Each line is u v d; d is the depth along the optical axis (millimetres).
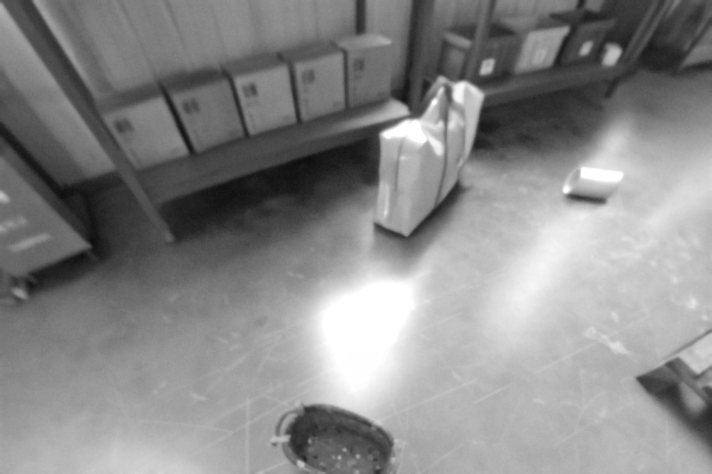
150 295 1047
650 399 877
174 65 1099
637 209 1239
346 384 897
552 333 970
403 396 881
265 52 1195
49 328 998
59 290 1068
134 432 845
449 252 1116
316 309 1008
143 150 979
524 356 934
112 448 827
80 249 1054
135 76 1072
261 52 1189
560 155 1403
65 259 1134
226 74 967
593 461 804
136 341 968
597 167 1366
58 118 1061
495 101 1291
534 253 1118
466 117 1033
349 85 1109
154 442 833
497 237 1152
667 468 795
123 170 883
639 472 792
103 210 1253
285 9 1102
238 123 1054
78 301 1044
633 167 1373
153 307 1024
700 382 759
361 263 1093
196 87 908
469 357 932
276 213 1215
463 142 1041
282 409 867
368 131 1155
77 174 1231
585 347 949
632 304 1022
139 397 888
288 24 1144
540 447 820
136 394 892
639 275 1079
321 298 1027
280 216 1207
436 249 1122
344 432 830
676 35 1756
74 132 1116
